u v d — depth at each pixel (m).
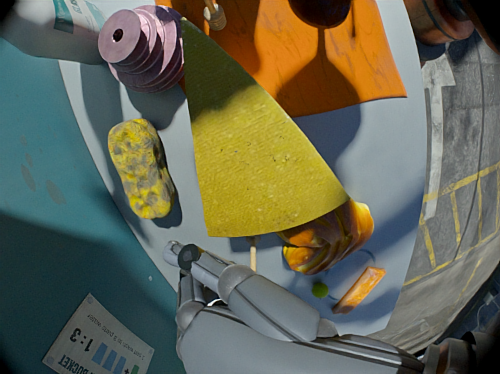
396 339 2.369
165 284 0.315
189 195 0.245
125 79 0.156
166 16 0.128
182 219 0.262
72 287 0.151
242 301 0.058
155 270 0.303
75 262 0.166
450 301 1.919
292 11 0.147
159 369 0.213
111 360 0.151
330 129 0.199
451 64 0.728
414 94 0.168
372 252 0.272
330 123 0.196
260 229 0.136
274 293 0.058
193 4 0.147
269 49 0.168
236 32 0.161
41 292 0.113
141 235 0.282
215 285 0.072
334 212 0.192
